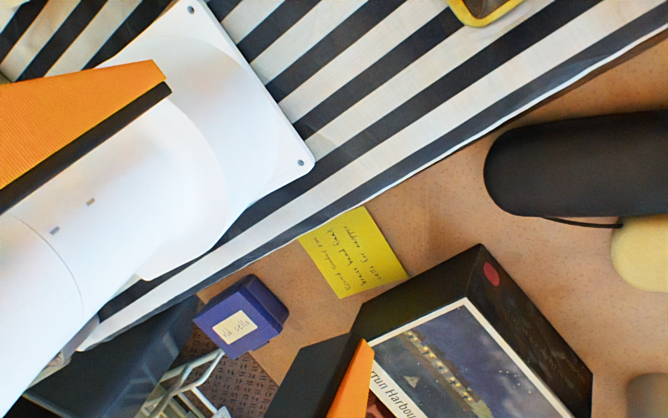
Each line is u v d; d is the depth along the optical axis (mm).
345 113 398
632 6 311
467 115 370
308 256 548
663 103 385
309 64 389
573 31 327
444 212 478
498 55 346
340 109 397
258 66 403
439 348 463
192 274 525
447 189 466
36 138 68
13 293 262
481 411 481
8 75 482
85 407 1326
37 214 285
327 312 575
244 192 386
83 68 453
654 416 453
